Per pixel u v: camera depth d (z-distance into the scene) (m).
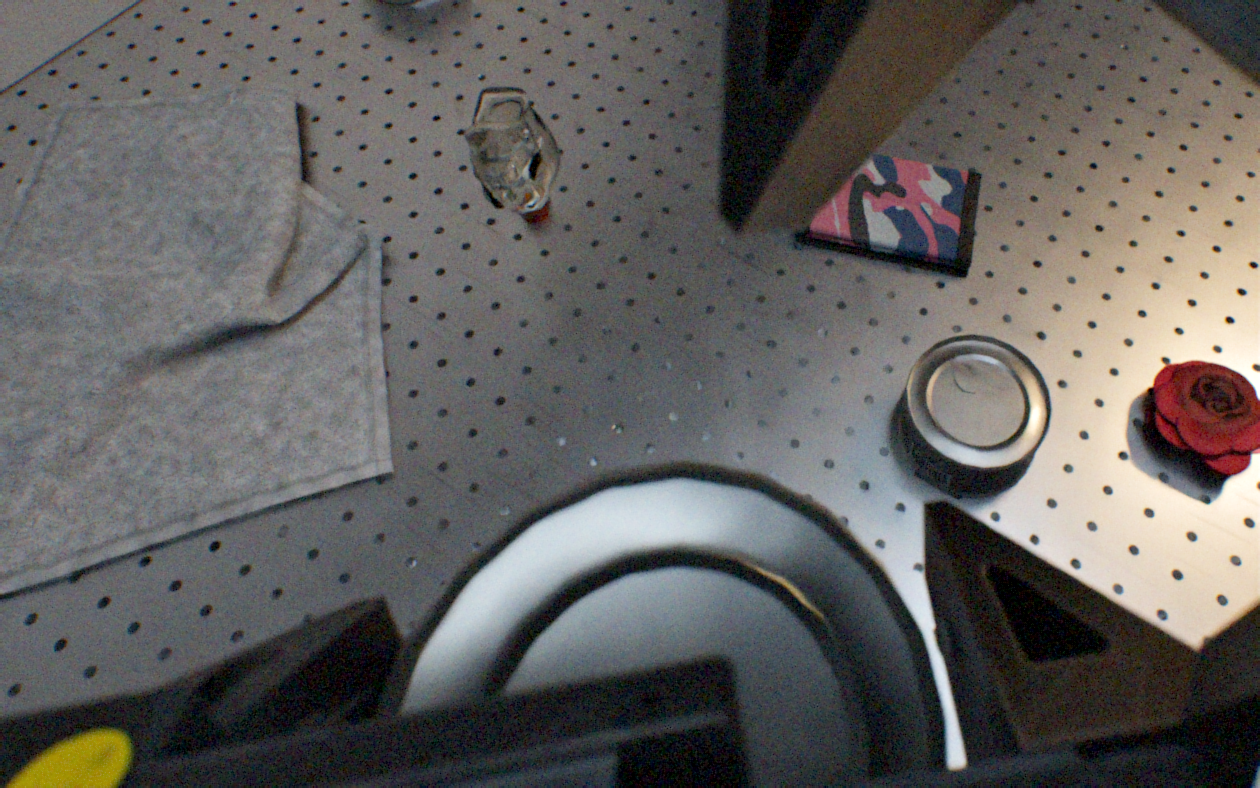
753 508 0.136
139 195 0.623
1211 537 0.500
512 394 0.549
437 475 0.522
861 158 0.118
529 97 0.681
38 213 0.617
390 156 0.650
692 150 0.654
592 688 0.086
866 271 0.596
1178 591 0.485
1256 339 0.567
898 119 0.117
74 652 0.473
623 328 0.574
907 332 0.571
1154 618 0.477
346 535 0.504
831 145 0.108
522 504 0.512
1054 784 0.074
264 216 0.589
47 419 0.538
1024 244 0.607
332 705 0.118
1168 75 0.689
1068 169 0.642
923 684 0.136
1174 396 0.523
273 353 0.561
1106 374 0.554
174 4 0.732
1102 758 0.075
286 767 0.082
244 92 0.660
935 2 0.101
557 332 0.572
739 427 0.537
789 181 0.107
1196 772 0.074
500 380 0.554
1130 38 0.711
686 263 0.601
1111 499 0.512
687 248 0.607
